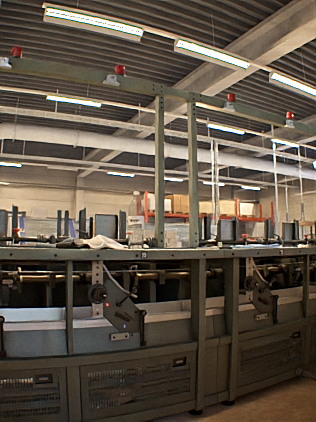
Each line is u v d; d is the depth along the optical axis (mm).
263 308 2043
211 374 1781
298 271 2594
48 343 1464
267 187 21559
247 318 1978
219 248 1928
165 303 2216
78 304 2407
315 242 2851
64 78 2007
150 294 2252
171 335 1737
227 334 1872
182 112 8883
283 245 2760
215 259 2023
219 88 7412
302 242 2794
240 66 5983
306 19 5040
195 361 1732
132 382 1567
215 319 1881
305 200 18755
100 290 1537
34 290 2279
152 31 5108
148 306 2159
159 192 2193
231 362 1819
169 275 2216
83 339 1540
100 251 1530
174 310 2231
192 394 1706
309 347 2143
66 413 1407
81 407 1448
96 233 2084
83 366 1472
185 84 8441
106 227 2116
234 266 1879
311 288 2865
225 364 1828
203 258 1784
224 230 2513
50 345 1465
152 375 1617
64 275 2105
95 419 1460
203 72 7766
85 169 15792
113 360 1533
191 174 2325
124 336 1612
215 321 1877
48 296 1959
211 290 2920
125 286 1953
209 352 1787
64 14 4500
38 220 7484
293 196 19582
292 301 2180
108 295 1619
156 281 2190
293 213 19524
